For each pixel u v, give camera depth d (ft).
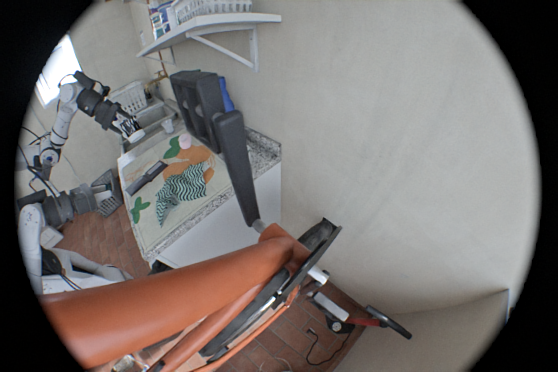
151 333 0.177
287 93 1.367
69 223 4.212
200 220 1.518
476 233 0.716
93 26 1.889
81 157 3.967
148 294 0.214
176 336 2.504
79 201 0.883
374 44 0.666
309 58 1.009
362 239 1.806
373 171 1.229
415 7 0.369
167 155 2.055
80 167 4.069
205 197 1.591
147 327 0.175
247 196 0.674
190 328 2.844
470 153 0.589
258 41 1.166
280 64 1.205
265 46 1.163
